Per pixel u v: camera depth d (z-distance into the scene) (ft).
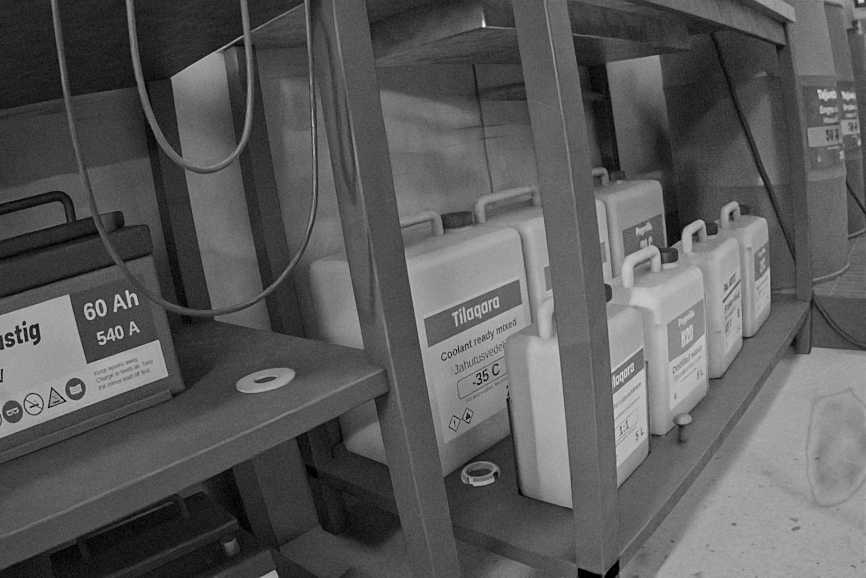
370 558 3.345
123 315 1.819
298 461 3.636
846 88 6.296
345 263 3.216
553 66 1.855
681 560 2.860
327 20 1.753
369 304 1.947
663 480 2.797
